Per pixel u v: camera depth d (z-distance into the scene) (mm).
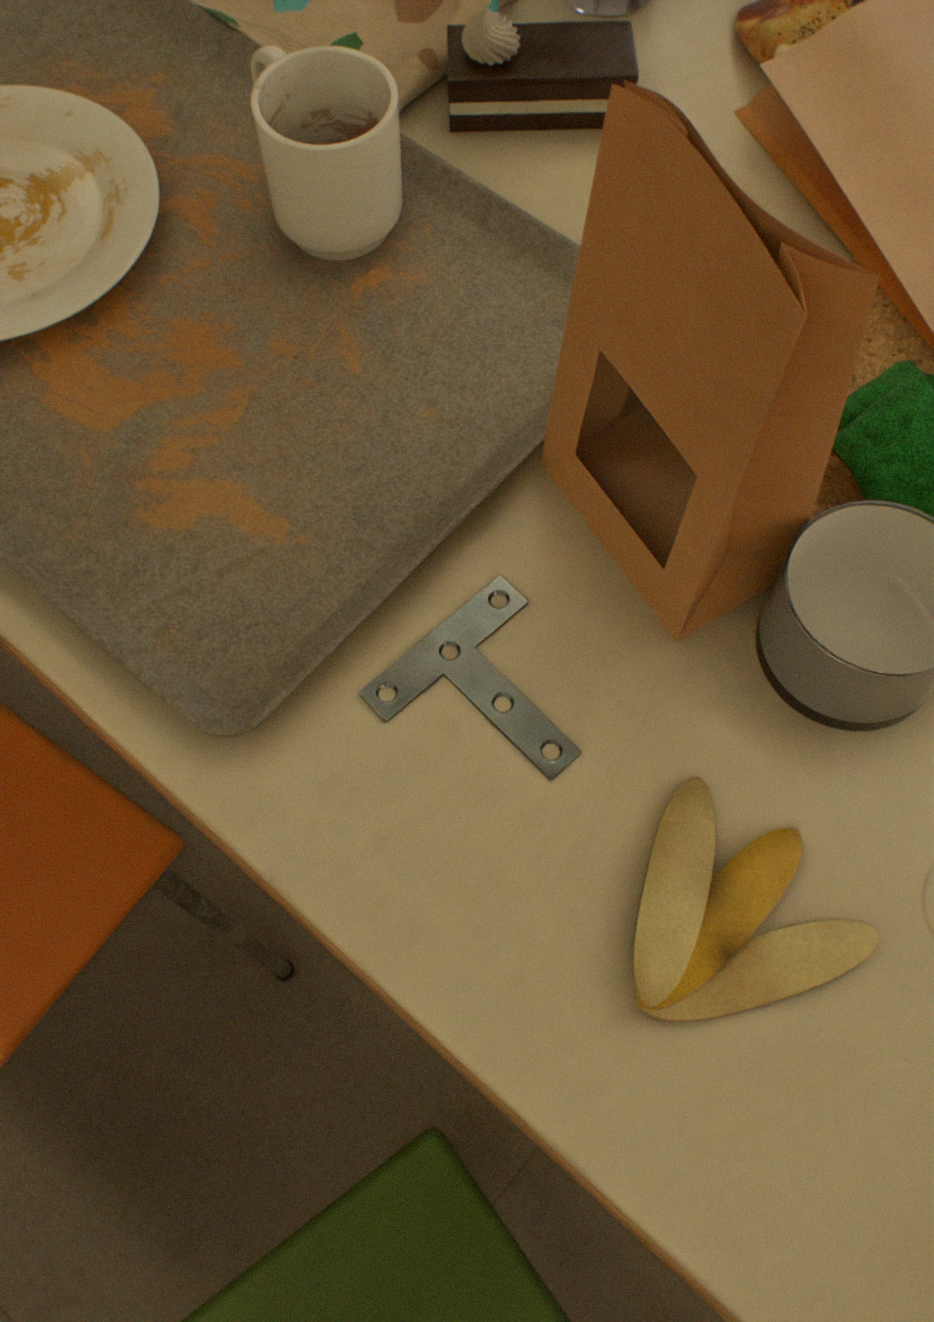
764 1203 547
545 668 659
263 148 709
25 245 770
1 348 744
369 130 760
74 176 795
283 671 648
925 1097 566
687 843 602
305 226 740
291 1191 1229
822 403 530
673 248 514
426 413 723
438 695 652
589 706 649
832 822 622
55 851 903
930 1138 558
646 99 497
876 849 616
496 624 668
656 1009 572
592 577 682
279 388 731
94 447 713
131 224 767
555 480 707
